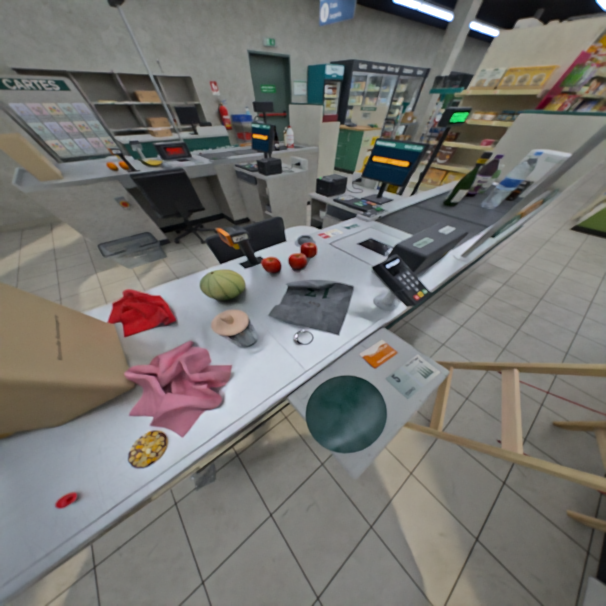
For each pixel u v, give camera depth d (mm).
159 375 405
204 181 2250
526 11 4383
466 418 1048
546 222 2729
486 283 1817
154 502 824
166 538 757
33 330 322
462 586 687
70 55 2793
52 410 331
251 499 832
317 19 3961
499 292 1733
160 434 364
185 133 2948
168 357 436
